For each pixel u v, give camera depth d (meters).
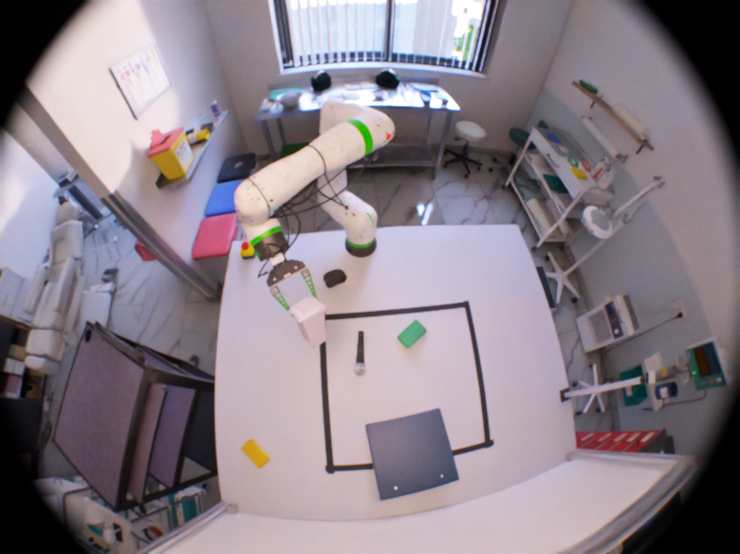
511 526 0.433
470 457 0.788
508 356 0.976
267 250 0.667
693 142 0.594
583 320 1.730
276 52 1.629
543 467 0.727
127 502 0.441
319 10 1.371
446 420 0.865
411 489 0.680
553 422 0.820
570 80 1.487
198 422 1.300
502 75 1.888
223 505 0.632
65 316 1.161
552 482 0.599
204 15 1.087
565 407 0.845
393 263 1.182
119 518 0.480
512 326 1.039
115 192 0.785
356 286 1.127
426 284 1.134
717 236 0.568
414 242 1.237
